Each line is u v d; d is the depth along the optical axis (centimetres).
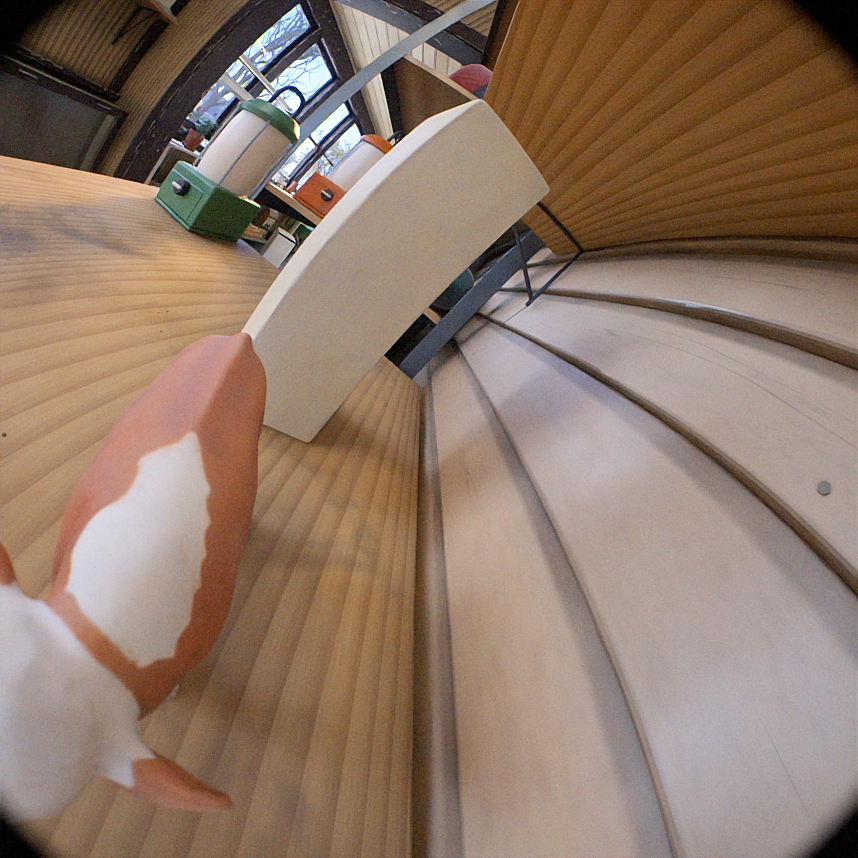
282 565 12.5
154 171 117.9
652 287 18.2
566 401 20.1
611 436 14.9
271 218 356.2
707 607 6.4
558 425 18.9
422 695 12.7
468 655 12.2
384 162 14.2
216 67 78.5
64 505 6.2
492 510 19.0
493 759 7.5
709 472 9.3
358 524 18.3
